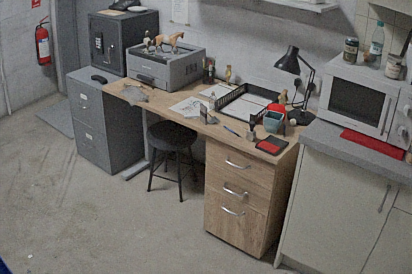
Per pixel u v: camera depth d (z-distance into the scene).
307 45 1.959
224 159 1.867
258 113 1.894
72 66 3.775
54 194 2.449
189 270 1.962
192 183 2.650
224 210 2.023
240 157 1.793
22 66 3.438
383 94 1.379
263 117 1.975
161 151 2.879
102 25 2.429
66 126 3.268
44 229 2.139
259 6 2.045
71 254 1.988
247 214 1.920
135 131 2.734
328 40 1.868
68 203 2.381
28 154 2.856
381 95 1.387
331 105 1.556
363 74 1.412
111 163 2.630
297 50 1.637
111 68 2.546
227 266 1.997
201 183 2.654
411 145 1.290
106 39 2.459
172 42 2.234
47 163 2.766
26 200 2.359
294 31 1.974
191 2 2.334
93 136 2.623
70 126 3.272
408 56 1.337
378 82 1.367
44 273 1.824
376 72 1.443
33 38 3.432
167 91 2.214
